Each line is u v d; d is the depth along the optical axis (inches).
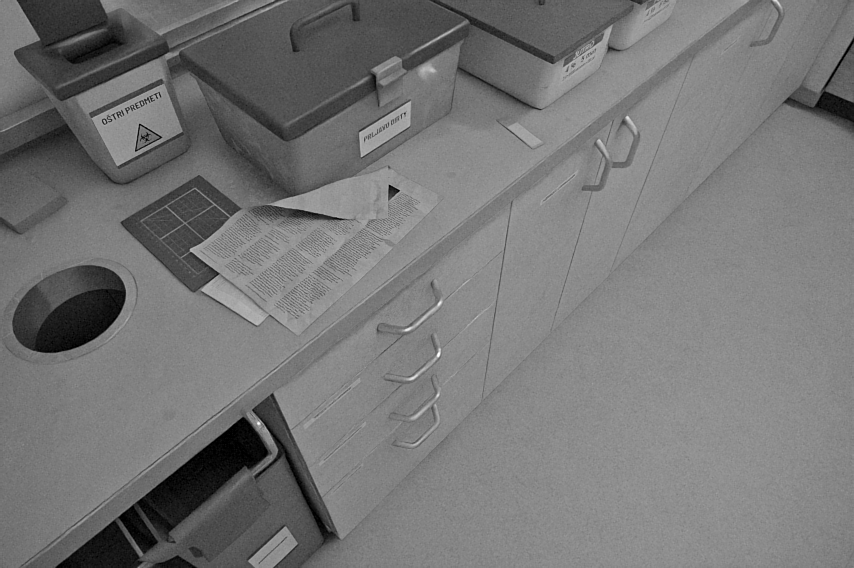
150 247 31.75
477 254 38.54
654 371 66.89
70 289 32.02
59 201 33.56
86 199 34.18
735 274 75.15
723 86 59.44
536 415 63.80
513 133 37.32
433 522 57.20
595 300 72.92
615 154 47.20
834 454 60.88
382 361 37.22
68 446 25.17
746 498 58.28
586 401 64.74
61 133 37.83
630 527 56.74
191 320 29.02
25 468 24.61
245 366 27.43
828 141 90.52
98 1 31.10
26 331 30.06
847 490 58.66
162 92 32.82
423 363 42.56
